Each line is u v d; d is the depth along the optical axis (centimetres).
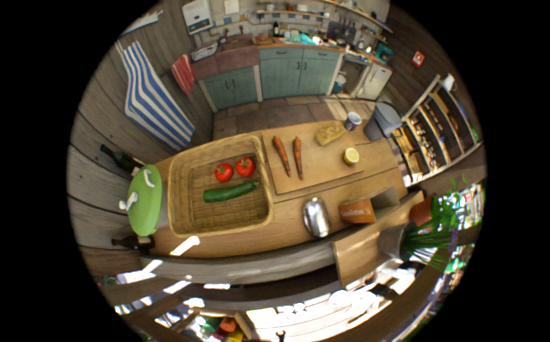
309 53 105.7
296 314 32.8
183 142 70.3
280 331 28.8
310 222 35.5
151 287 22.7
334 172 42.3
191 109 101.2
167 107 50.0
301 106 171.9
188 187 40.0
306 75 139.0
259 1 44.8
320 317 31.4
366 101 186.7
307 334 27.2
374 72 121.5
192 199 40.4
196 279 26.0
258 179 42.9
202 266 27.7
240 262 29.1
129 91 21.7
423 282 7.4
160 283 29.5
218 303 27.7
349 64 150.6
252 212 39.5
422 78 58.8
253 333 27.9
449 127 46.6
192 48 81.6
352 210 31.8
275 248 36.4
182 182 37.4
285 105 172.7
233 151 41.0
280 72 130.1
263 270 28.2
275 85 149.1
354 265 25.7
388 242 22.2
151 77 29.6
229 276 27.3
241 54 93.9
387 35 60.7
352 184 42.9
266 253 34.7
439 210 15.0
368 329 6.7
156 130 50.2
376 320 7.8
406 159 133.9
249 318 31.8
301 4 55.4
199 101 120.5
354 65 141.3
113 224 17.6
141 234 23.0
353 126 46.9
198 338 53.6
